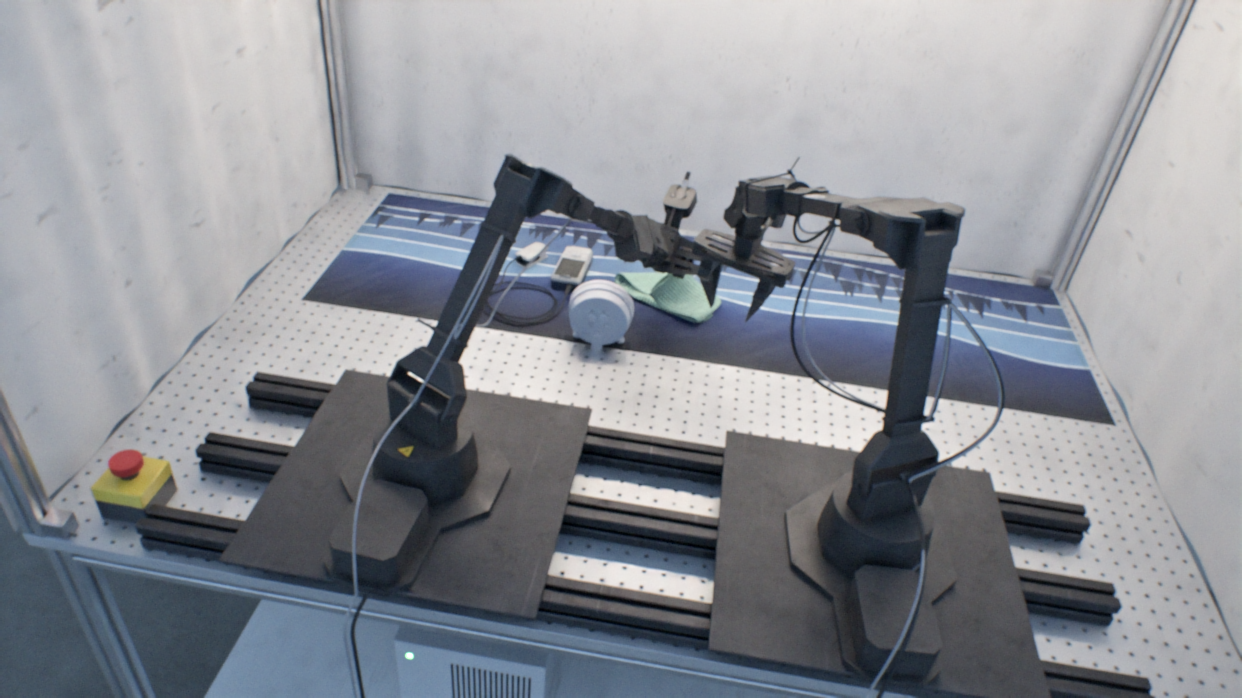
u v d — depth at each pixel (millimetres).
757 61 1645
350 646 1722
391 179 1916
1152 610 1138
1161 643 1095
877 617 971
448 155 1860
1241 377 1171
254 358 1410
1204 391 1258
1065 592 1097
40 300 1069
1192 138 1395
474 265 1068
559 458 1213
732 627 1011
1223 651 1092
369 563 991
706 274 1325
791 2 1573
